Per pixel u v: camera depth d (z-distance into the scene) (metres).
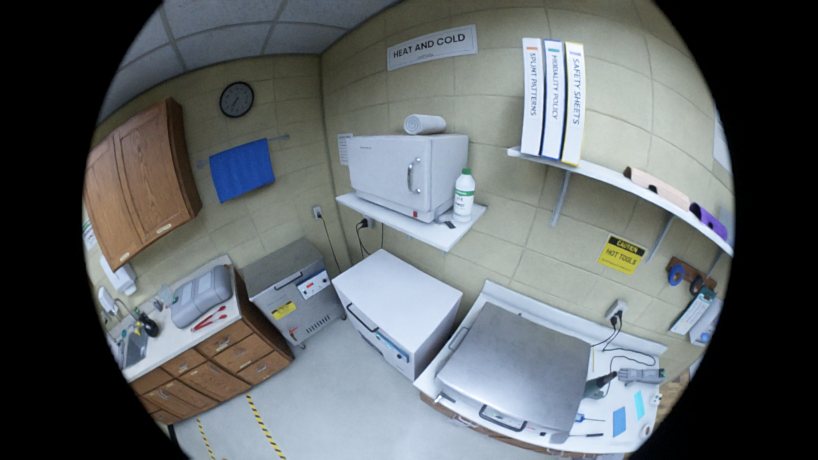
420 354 0.767
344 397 0.937
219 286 0.691
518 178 0.632
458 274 1.047
